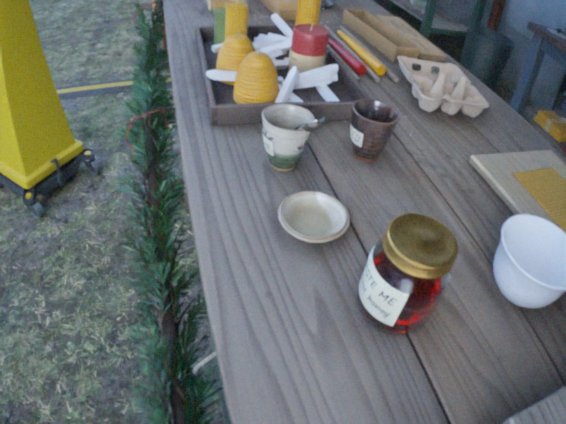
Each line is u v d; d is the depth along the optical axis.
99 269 1.353
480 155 0.572
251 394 0.315
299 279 0.403
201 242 0.426
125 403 1.041
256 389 0.318
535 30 1.782
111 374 1.098
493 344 0.362
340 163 0.545
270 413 0.305
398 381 0.332
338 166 0.540
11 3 1.104
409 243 0.322
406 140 0.604
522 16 2.646
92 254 1.404
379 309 0.348
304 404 0.312
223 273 0.400
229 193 0.483
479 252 0.450
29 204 1.449
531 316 0.387
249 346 0.346
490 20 2.767
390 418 0.307
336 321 0.372
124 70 2.452
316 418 0.304
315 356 0.344
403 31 0.948
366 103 0.541
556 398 0.255
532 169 0.564
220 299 0.378
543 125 2.019
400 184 0.525
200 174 0.504
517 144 0.641
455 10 3.398
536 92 2.697
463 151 0.601
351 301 0.389
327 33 0.657
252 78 0.588
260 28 0.826
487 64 2.480
